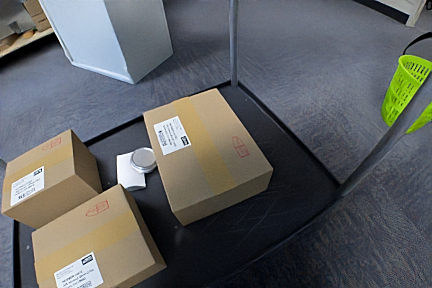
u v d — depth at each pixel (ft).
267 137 1.949
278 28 4.636
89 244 1.163
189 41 4.388
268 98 3.019
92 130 2.874
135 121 2.157
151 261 1.103
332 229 1.807
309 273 1.586
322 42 4.143
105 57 3.440
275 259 1.702
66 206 1.438
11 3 4.887
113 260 1.104
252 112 2.164
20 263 1.268
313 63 3.587
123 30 2.812
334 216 1.885
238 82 2.418
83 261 1.091
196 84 3.337
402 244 1.588
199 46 4.190
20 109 3.486
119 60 3.277
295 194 1.576
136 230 1.224
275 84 3.221
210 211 1.466
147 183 1.728
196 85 3.320
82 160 1.539
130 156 1.840
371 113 2.722
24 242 1.386
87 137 2.794
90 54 3.651
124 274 1.053
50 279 1.007
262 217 1.488
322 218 1.889
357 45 4.086
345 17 5.283
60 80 3.972
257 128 2.025
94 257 1.110
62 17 3.178
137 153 1.788
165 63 3.851
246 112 2.170
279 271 1.631
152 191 1.679
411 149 2.268
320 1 6.310
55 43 5.689
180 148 1.523
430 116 1.978
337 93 3.028
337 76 3.315
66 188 1.322
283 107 2.885
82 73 4.016
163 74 3.609
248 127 2.040
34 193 1.194
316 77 3.307
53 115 3.210
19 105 3.589
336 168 2.221
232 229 1.450
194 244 1.397
